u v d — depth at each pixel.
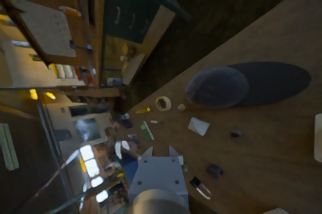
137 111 0.811
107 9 0.764
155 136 0.720
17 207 2.361
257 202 0.305
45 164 3.996
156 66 1.663
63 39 1.437
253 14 0.698
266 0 0.640
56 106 5.495
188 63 1.193
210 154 0.390
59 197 4.141
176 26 1.176
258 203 0.305
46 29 1.259
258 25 0.205
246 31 0.220
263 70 0.208
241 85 0.223
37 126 4.454
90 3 0.813
